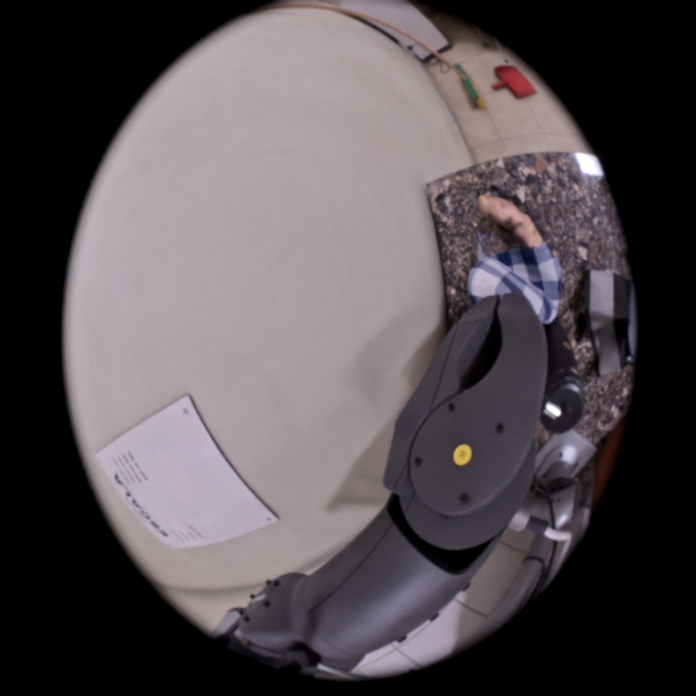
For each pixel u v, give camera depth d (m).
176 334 0.102
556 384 0.060
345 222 0.188
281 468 0.173
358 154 0.183
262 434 0.159
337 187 0.175
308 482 0.197
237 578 0.109
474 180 0.172
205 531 0.098
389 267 0.233
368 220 0.205
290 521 0.184
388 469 0.061
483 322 0.078
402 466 0.057
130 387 0.062
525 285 0.112
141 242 0.060
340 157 0.170
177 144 0.050
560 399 0.054
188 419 0.108
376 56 0.148
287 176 0.141
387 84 0.189
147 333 0.079
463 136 0.489
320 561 0.225
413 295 0.269
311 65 0.097
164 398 0.093
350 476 0.239
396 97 0.210
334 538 0.243
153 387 0.084
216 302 0.124
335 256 0.186
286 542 0.181
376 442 0.261
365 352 0.225
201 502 0.105
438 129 0.324
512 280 0.115
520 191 0.112
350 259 0.197
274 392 0.164
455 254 0.264
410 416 0.073
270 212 0.140
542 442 0.146
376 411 0.250
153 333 0.084
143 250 0.064
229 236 0.122
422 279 0.280
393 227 0.231
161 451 0.081
